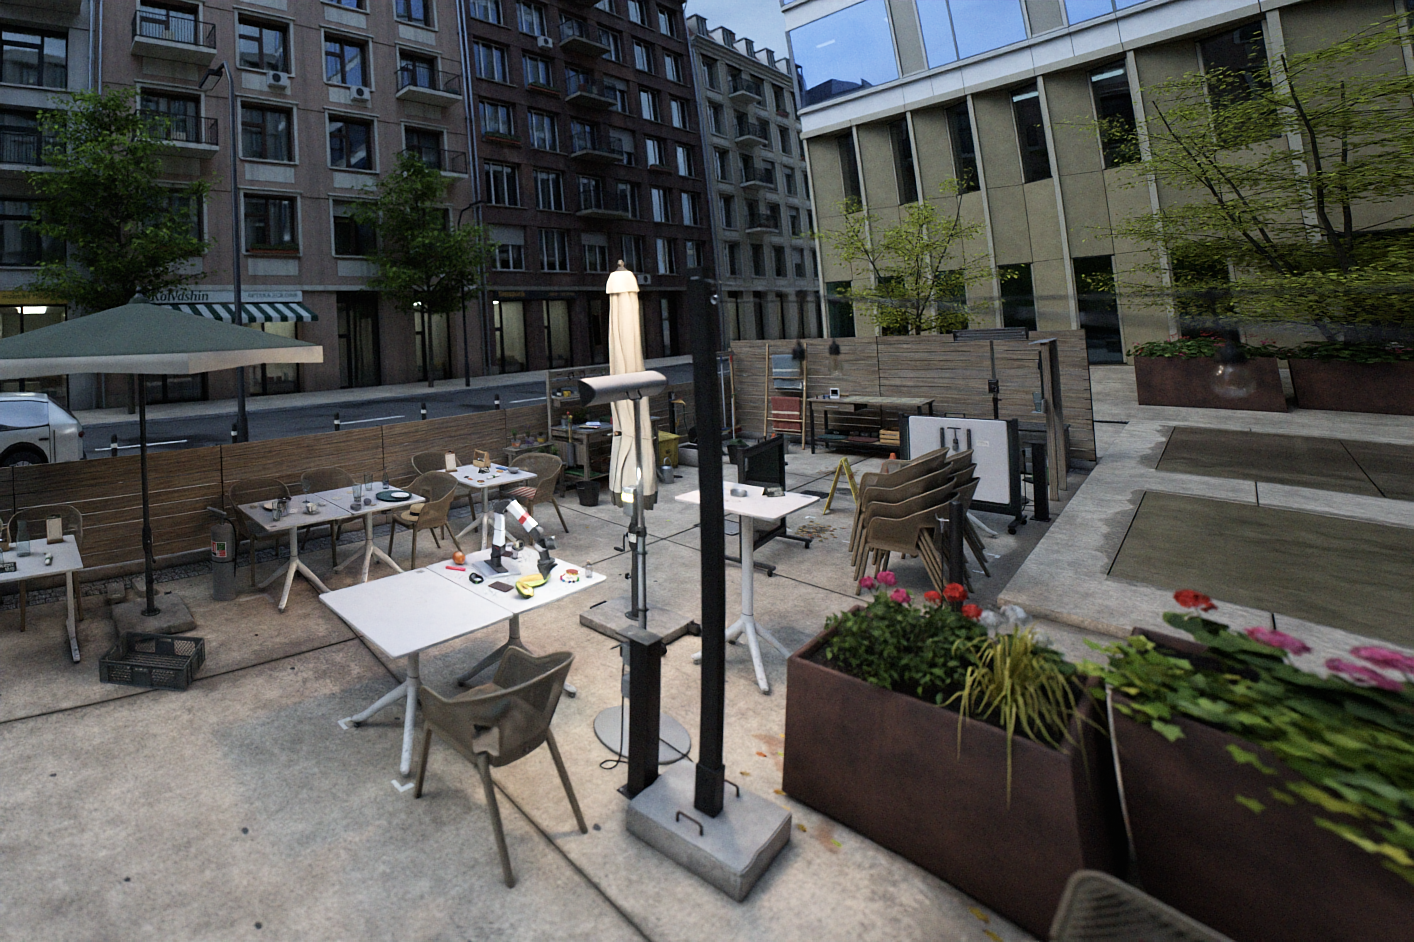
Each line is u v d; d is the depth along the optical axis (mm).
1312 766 1343
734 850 1835
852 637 2161
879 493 3695
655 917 1729
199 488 5650
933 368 7215
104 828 2314
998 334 5228
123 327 3748
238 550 5753
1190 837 1486
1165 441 6320
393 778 2591
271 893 1983
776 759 2387
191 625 4190
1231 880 1449
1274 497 4465
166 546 5463
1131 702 1559
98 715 3155
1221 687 1566
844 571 4209
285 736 2951
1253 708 1435
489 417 7312
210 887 2015
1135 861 1710
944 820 1677
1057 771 1464
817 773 2051
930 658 1802
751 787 2248
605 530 5807
